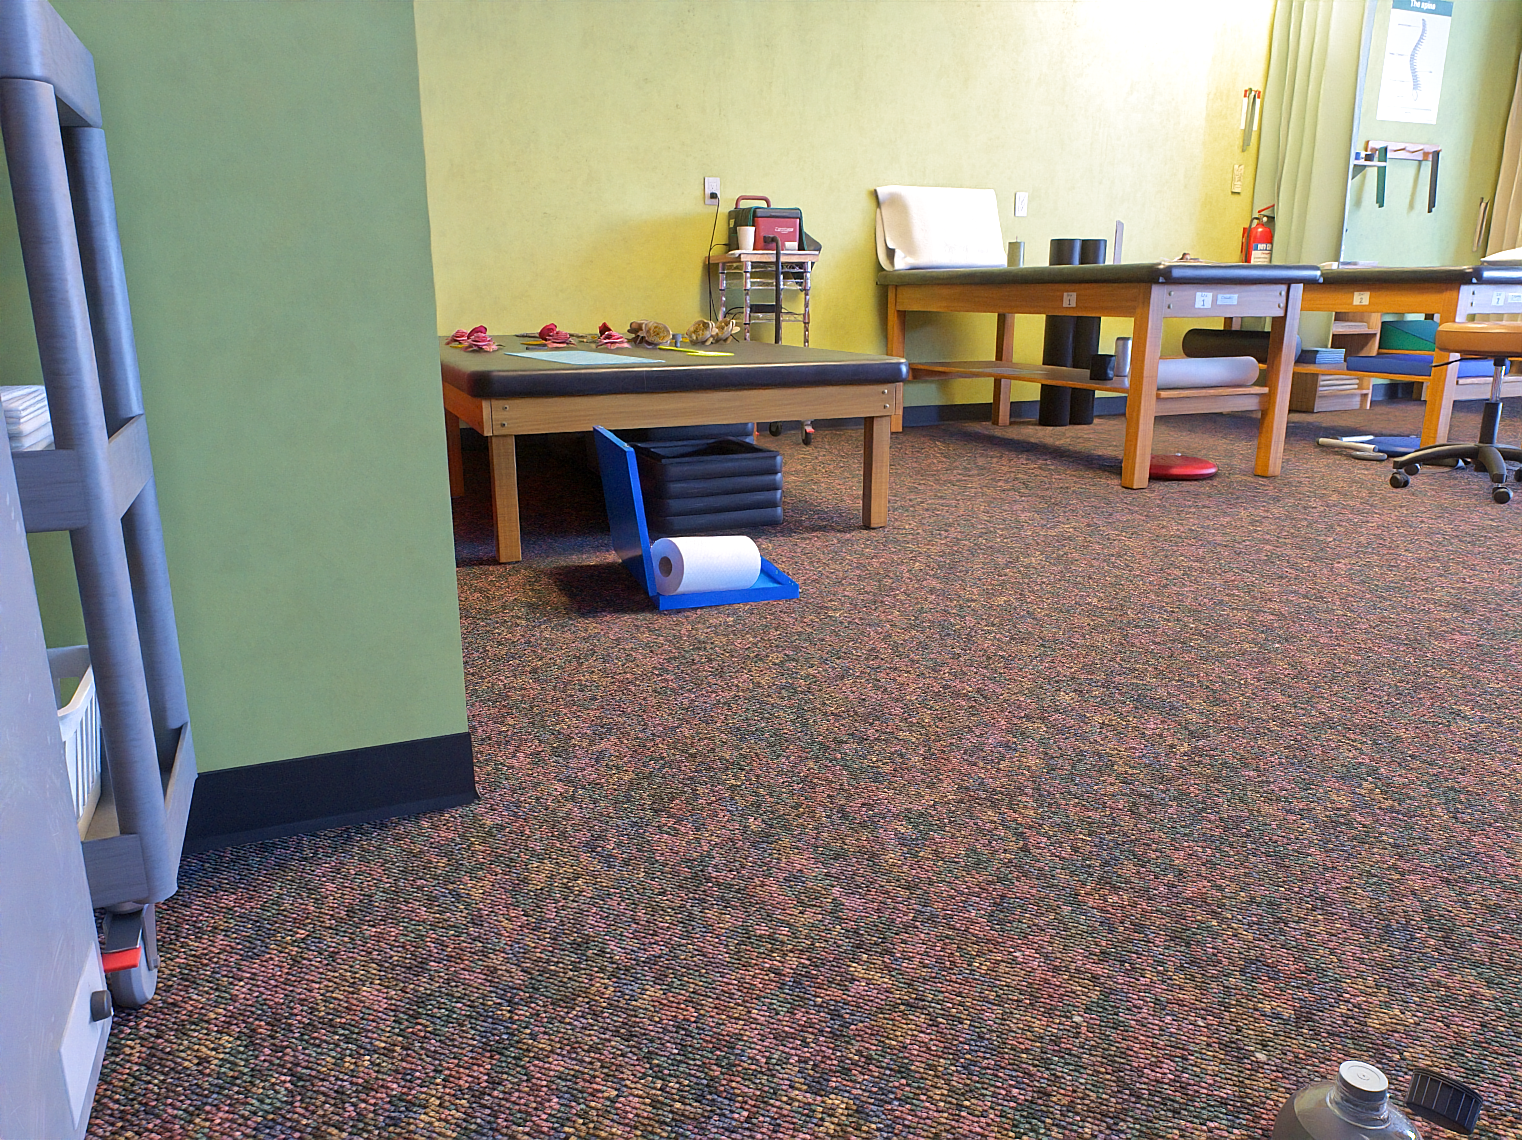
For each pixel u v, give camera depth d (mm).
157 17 1125
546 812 1429
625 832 1376
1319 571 2647
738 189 4854
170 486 1232
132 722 974
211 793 1325
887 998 1053
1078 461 4347
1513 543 2937
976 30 5127
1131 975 1088
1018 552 2841
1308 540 2974
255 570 1289
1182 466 3891
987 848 1336
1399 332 6251
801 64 4833
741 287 4591
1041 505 3461
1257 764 1571
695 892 1239
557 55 4424
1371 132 6247
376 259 1261
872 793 1482
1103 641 2122
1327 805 1446
